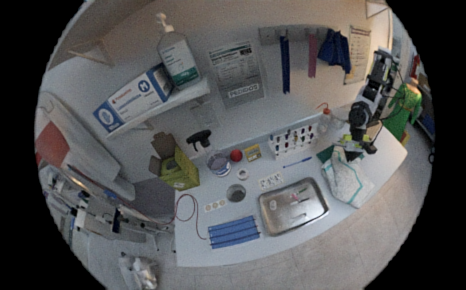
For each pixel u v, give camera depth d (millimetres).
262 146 635
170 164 552
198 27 275
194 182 532
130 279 469
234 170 579
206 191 534
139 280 511
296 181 464
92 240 899
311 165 490
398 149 335
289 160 540
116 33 201
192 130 516
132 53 264
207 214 457
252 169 559
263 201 446
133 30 219
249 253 321
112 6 94
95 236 979
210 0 226
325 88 508
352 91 554
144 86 233
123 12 146
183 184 523
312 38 297
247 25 296
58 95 188
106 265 620
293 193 434
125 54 256
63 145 148
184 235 403
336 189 371
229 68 368
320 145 542
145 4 175
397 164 298
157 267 784
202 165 644
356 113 282
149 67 312
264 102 500
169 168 557
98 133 389
